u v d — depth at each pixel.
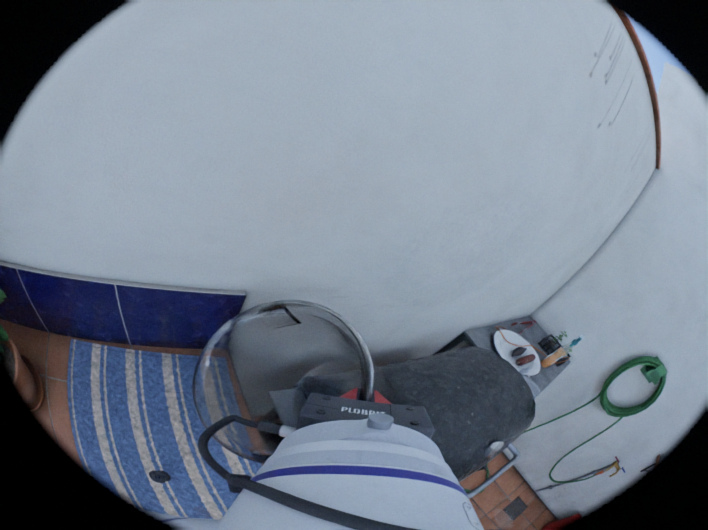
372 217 0.391
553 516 0.539
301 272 0.418
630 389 0.815
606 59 0.268
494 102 0.307
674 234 0.801
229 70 0.176
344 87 0.235
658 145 0.656
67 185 0.162
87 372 0.248
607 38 0.215
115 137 0.166
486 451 0.417
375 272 0.490
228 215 0.297
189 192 0.254
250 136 0.240
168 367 0.372
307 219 0.350
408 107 0.279
